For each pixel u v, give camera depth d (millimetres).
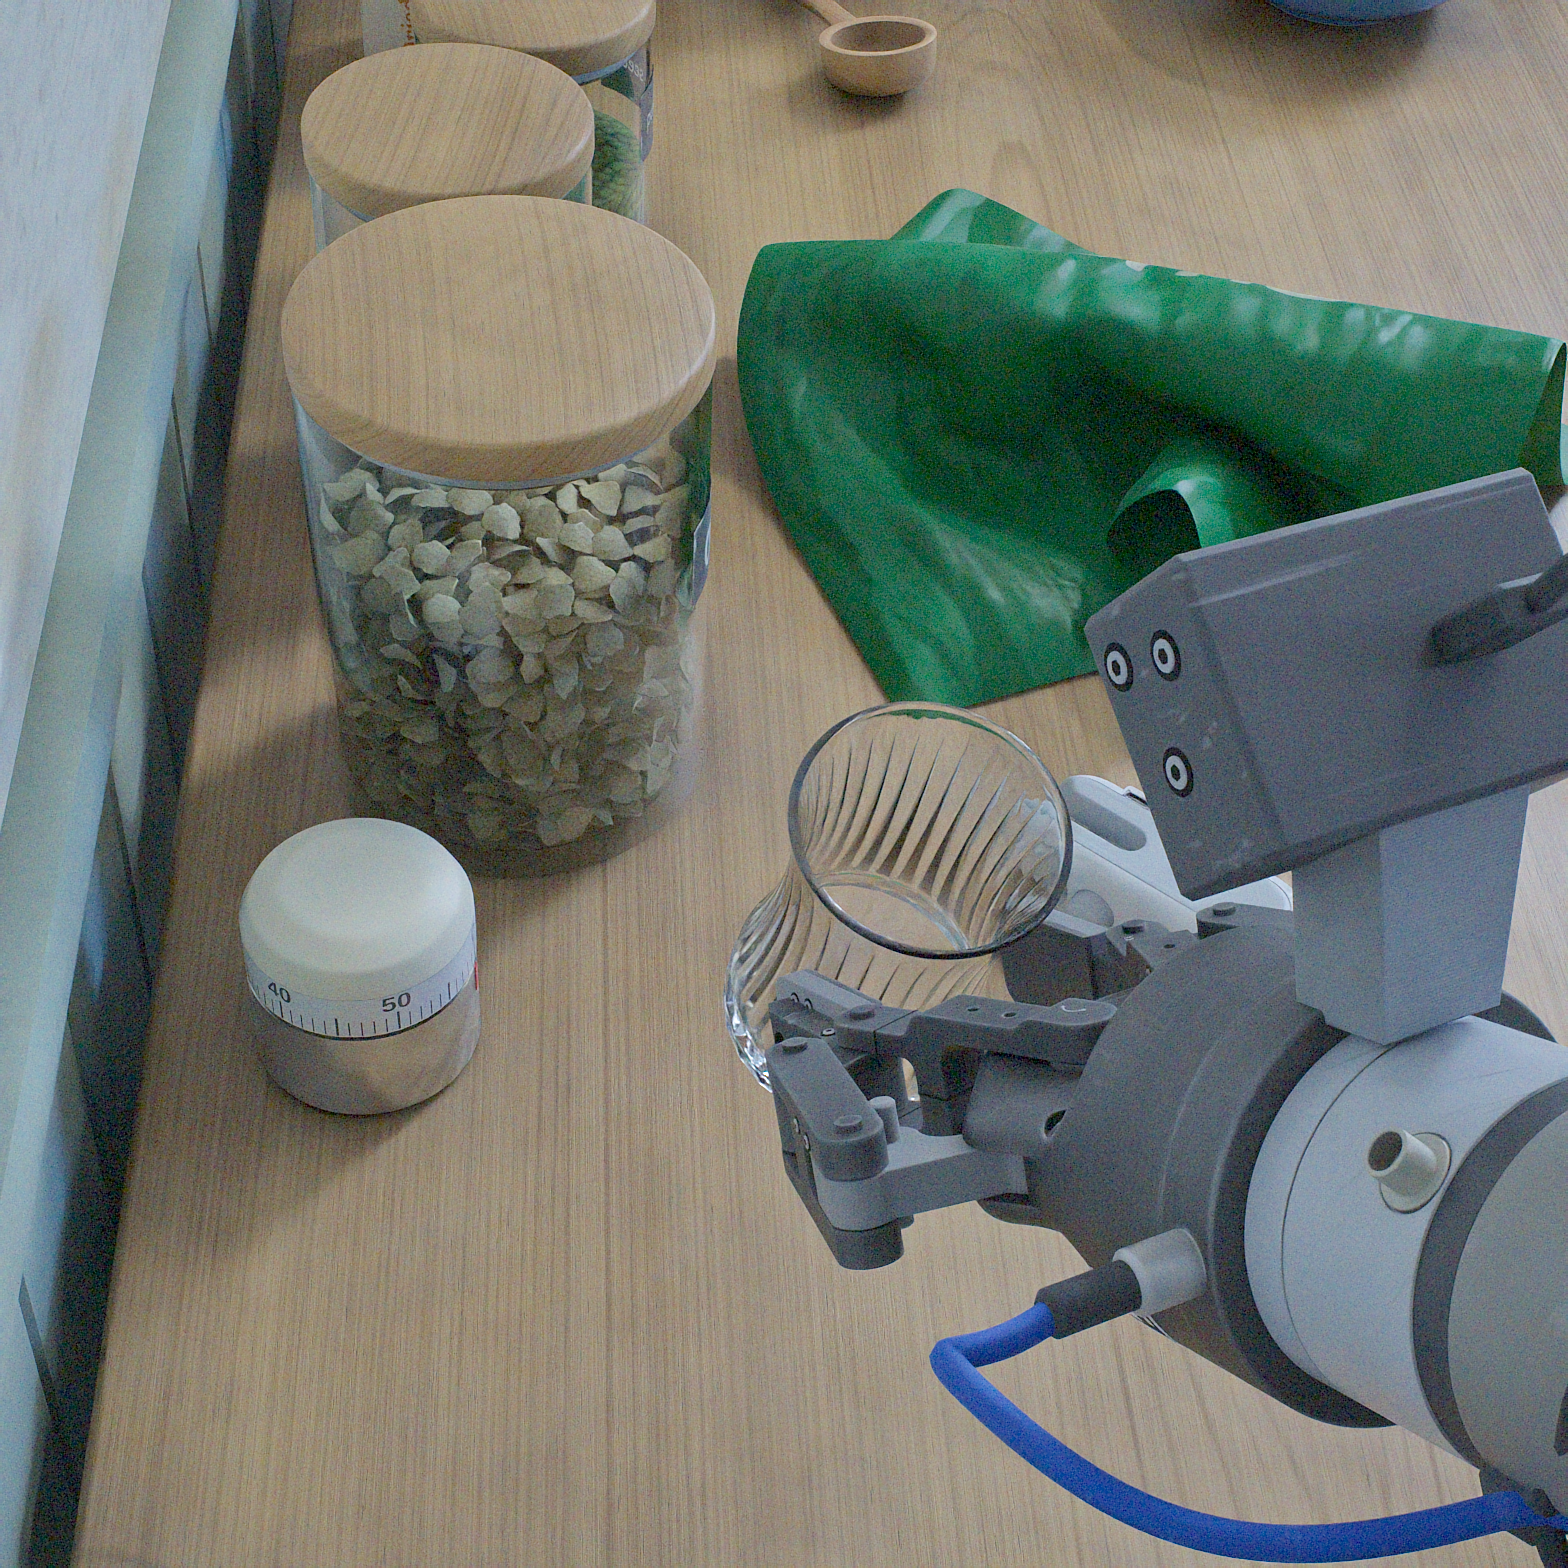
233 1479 659
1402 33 1181
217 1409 673
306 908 710
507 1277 704
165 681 897
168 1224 712
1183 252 1054
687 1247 713
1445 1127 391
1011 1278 710
